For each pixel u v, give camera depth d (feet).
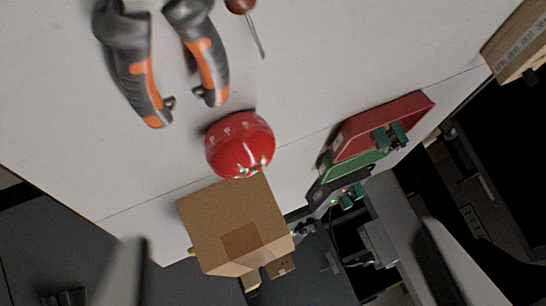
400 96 2.079
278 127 1.753
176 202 2.056
